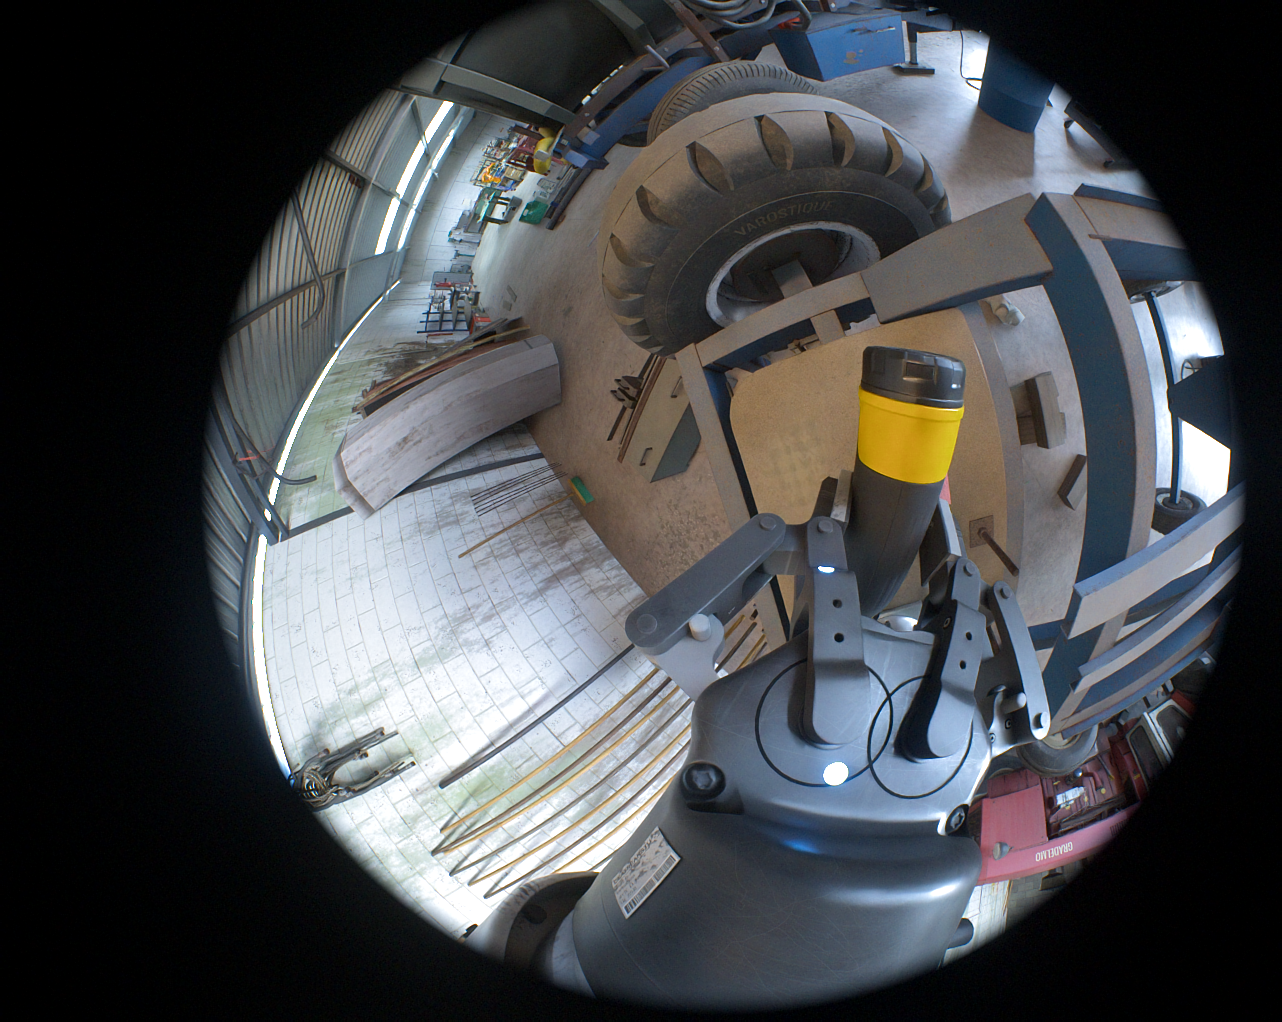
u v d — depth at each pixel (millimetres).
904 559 90
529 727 822
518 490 2121
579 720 1116
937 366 53
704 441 688
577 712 1152
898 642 50
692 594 65
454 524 1447
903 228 302
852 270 611
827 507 98
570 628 1588
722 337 589
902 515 80
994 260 144
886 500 82
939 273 246
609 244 331
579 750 947
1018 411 614
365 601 496
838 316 494
